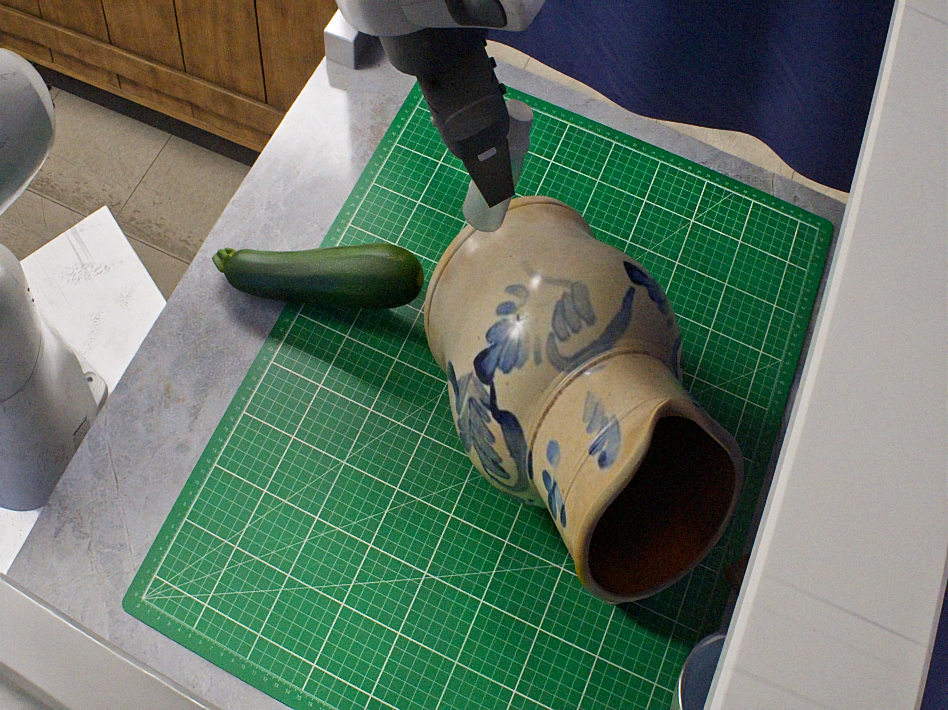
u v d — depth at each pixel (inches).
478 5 21.56
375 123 46.18
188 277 42.08
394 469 38.39
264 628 35.41
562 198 44.46
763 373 40.83
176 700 7.88
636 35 44.26
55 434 41.99
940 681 24.79
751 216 44.43
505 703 34.55
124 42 84.59
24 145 34.20
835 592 7.80
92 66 88.43
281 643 35.20
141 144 91.86
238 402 39.42
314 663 34.93
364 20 22.72
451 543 37.14
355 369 40.27
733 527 37.77
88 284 48.43
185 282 41.96
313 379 40.00
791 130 44.84
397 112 46.52
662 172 45.34
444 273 36.03
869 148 9.94
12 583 8.27
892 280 9.18
